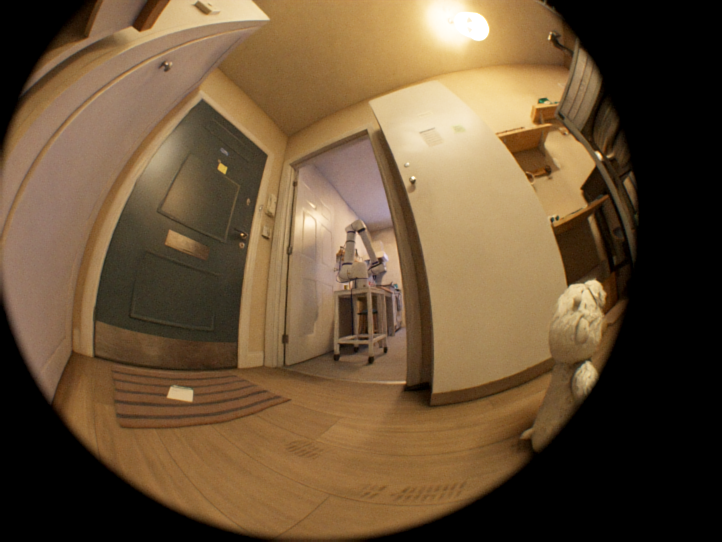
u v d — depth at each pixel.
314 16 0.959
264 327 1.252
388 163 1.270
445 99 0.843
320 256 2.023
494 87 0.875
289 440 0.274
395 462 0.135
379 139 1.420
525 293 0.327
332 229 2.517
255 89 1.693
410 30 0.956
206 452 0.136
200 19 0.245
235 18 0.403
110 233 0.523
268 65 1.440
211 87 1.276
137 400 0.195
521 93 0.664
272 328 1.203
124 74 0.149
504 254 0.437
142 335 0.526
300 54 1.348
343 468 0.148
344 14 0.925
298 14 0.935
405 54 1.226
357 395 0.607
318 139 1.911
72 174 0.151
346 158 2.716
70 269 0.229
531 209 0.397
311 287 1.710
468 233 0.558
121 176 0.608
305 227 1.891
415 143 0.859
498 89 0.843
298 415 0.437
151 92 0.370
